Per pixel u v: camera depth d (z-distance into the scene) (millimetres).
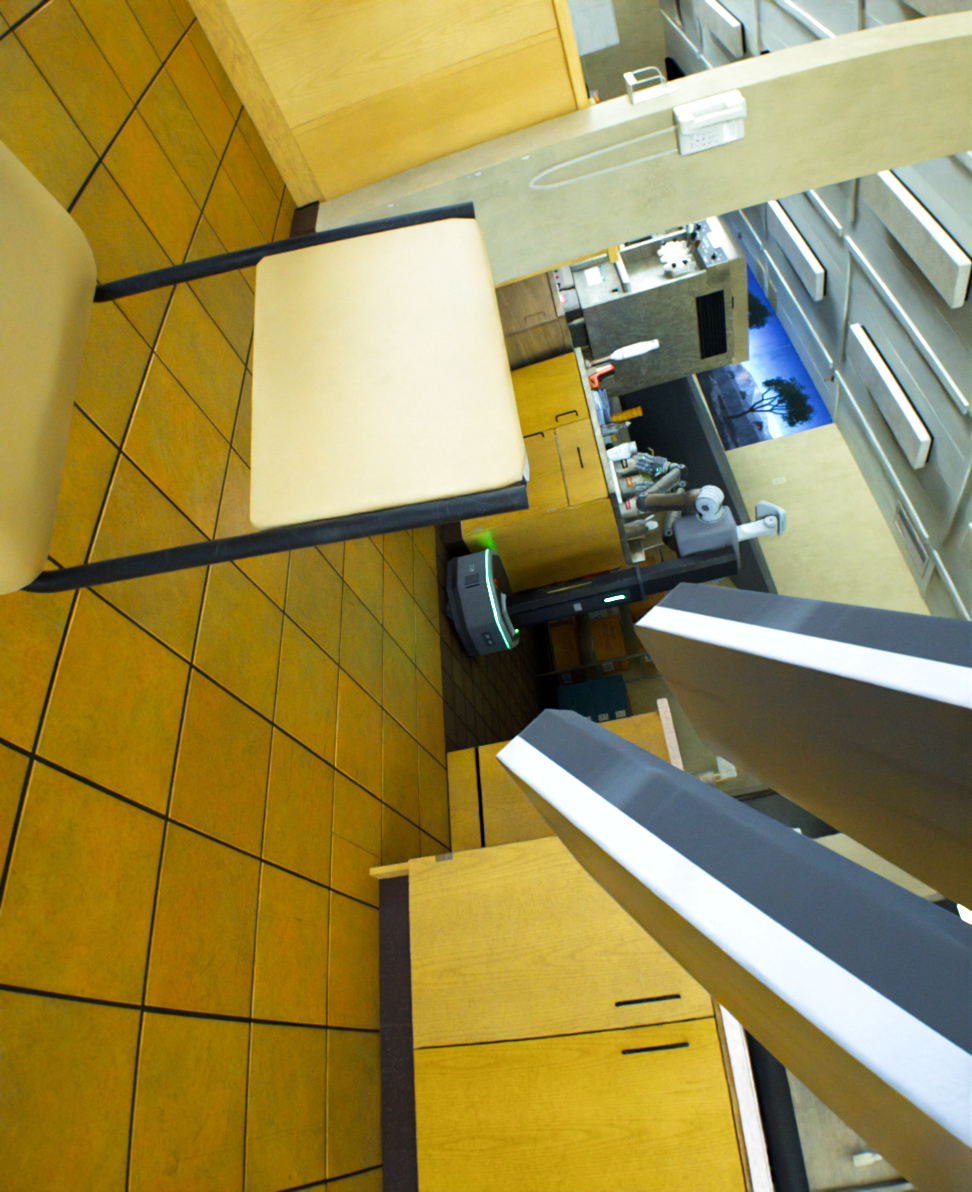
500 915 1766
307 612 1962
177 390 1583
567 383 3889
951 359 3930
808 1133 1531
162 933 1147
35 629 1049
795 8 4438
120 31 1612
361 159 2522
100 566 566
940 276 3603
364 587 2419
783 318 7110
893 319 4568
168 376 1559
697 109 2159
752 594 65
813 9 4217
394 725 2391
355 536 557
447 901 1825
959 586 4566
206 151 1972
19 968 870
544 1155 1452
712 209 2502
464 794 2755
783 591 5672
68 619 1123
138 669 1257
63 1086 874
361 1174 1502
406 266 661
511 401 585
